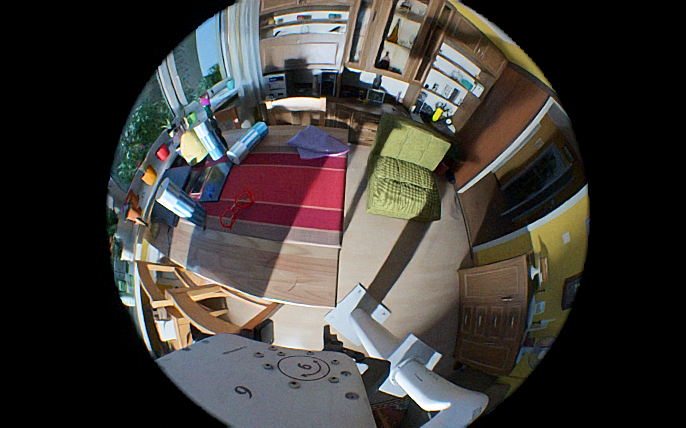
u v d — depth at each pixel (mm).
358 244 1172
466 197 1670
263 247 357
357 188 1390
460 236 1374
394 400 533
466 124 1274
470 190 1766
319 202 437
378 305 980
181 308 146
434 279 1133
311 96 1212
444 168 1547
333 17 365
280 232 381
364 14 384
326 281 351
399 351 280
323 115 652
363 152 1619
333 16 352
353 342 831
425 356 271
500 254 915
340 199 449
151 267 185
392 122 989
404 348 285
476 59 392
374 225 1261
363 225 1245
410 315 977
